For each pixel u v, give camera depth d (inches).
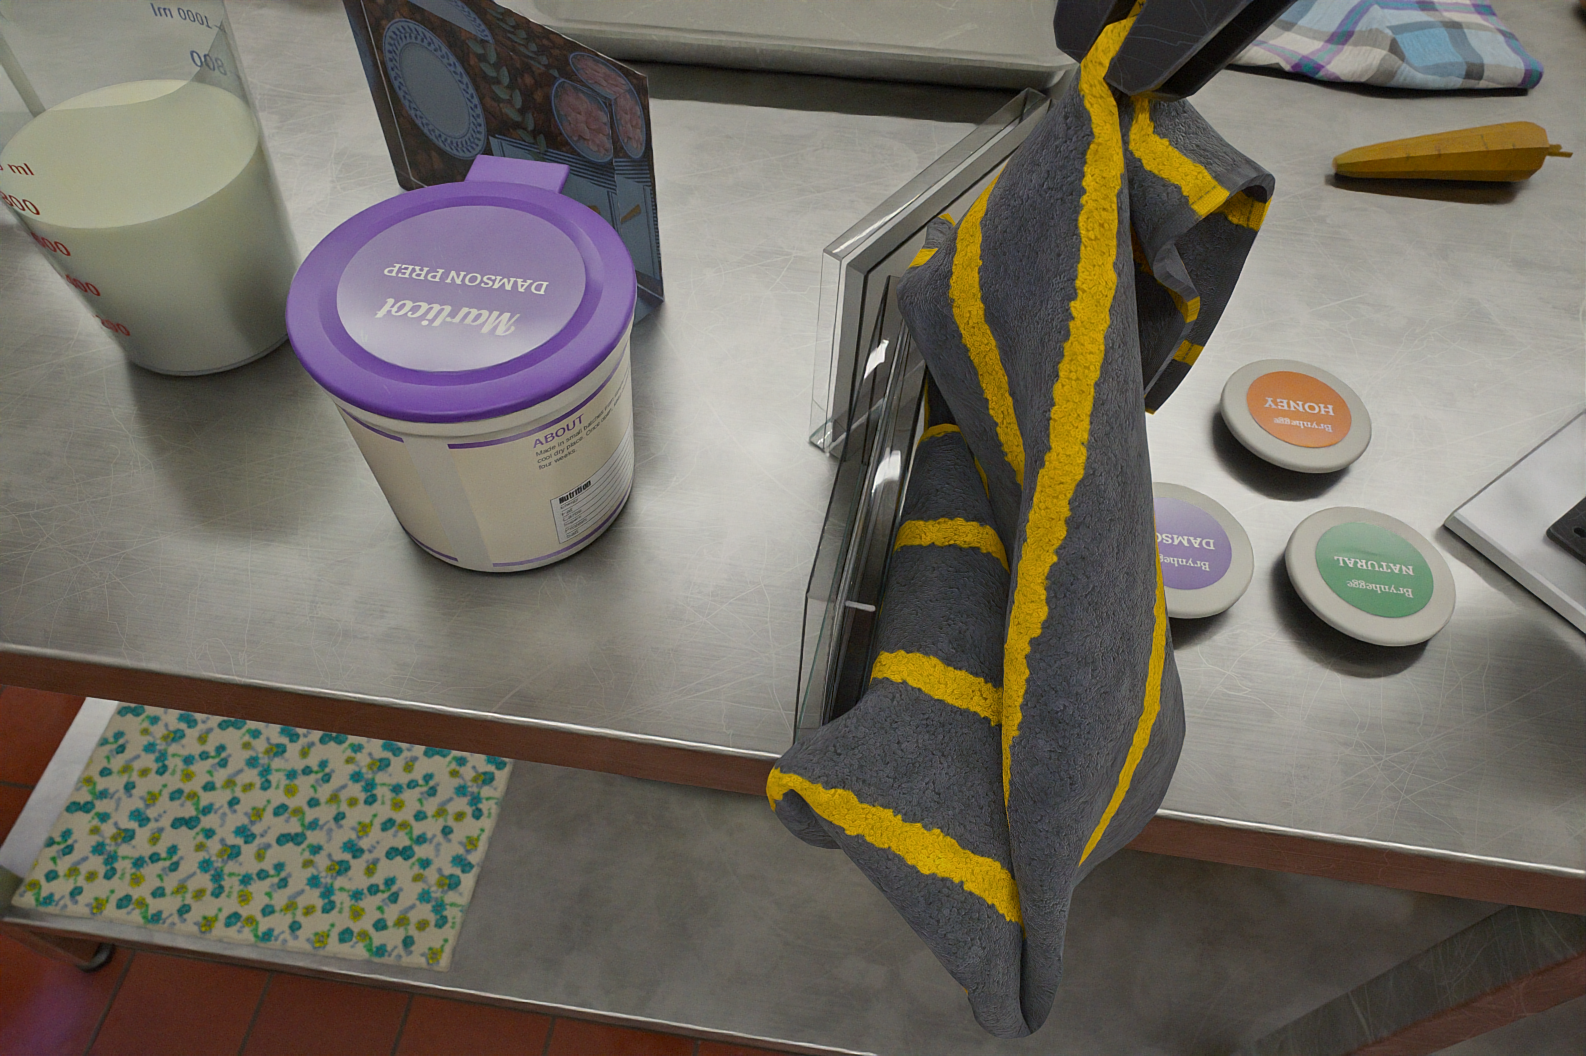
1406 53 28.56
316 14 28.31
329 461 19.75
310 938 39.81
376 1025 45.46
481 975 39.30
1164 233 12.47
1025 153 12.96
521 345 15.30
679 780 17.81
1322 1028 30.89
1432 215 25.00
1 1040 44.65
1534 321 23.02
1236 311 22.89
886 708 14.50
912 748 14.50
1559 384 21.96
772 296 22.68
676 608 18.19
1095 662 13.31
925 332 14.66
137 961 46.61
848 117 26.46
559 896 41.03
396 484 16.75
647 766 17.53
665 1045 45.39
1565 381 22.01
